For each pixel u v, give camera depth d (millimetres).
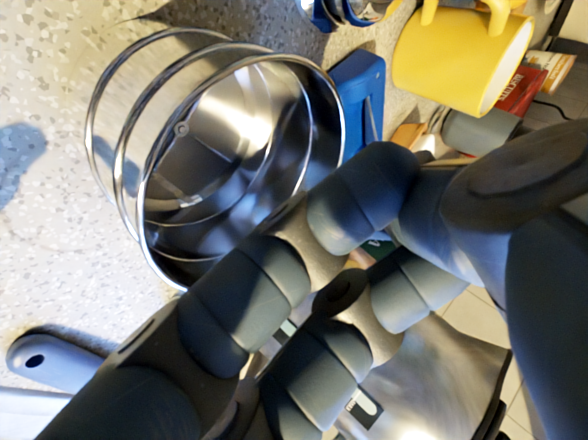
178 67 80
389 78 291
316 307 65
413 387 185
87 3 106
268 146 170
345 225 52
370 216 52
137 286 196
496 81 276
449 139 484
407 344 199
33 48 102
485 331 509
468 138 460
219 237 153
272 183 168
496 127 433
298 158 155
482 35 220
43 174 124
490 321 517
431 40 243
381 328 59
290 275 50
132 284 192
